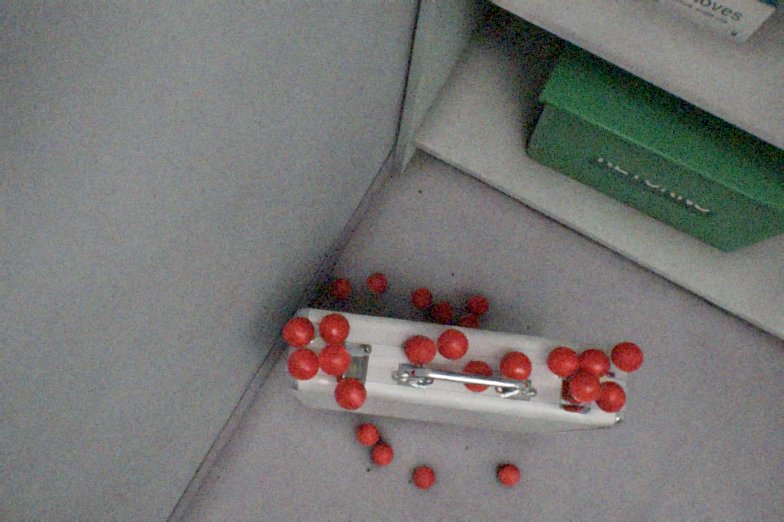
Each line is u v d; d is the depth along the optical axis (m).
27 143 0.291
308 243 0.931
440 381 0.807
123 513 0.752
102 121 0.334
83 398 0.486
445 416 0.982
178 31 0.356
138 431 0.649
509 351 0.821
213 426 0.968
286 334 0.781
